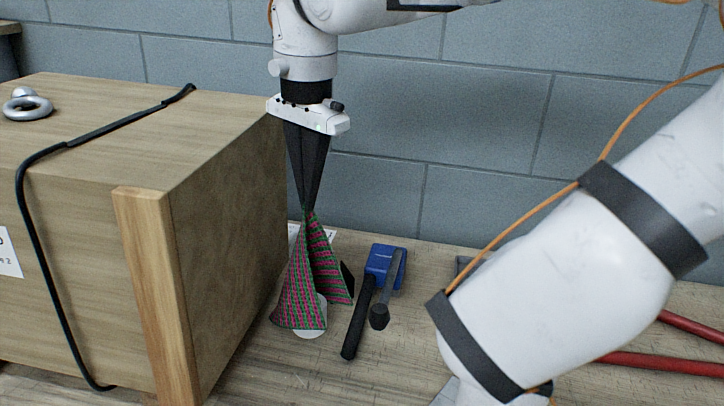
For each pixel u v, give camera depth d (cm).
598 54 81.2
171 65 98.3
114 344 58.0
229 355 66.1
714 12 75.1
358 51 89.2
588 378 73.3
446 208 100.6
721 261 93.7
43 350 61.6
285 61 54.0
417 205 101.7
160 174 48.5
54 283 55.0
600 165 35.1
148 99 69.4
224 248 59.6
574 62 82.5
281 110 60.6
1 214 51.6
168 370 55.6
